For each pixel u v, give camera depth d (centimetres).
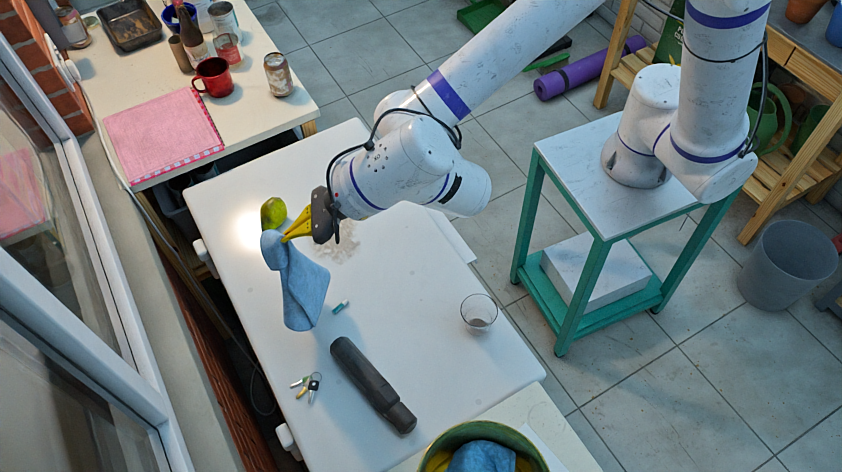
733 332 225.5
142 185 156.4
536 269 225.2
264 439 203.2
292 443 125.5
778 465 199.0
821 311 228.9
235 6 195.7
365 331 136.1
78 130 163.0
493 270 242.8
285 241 111.4
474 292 141.0
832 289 220.2
